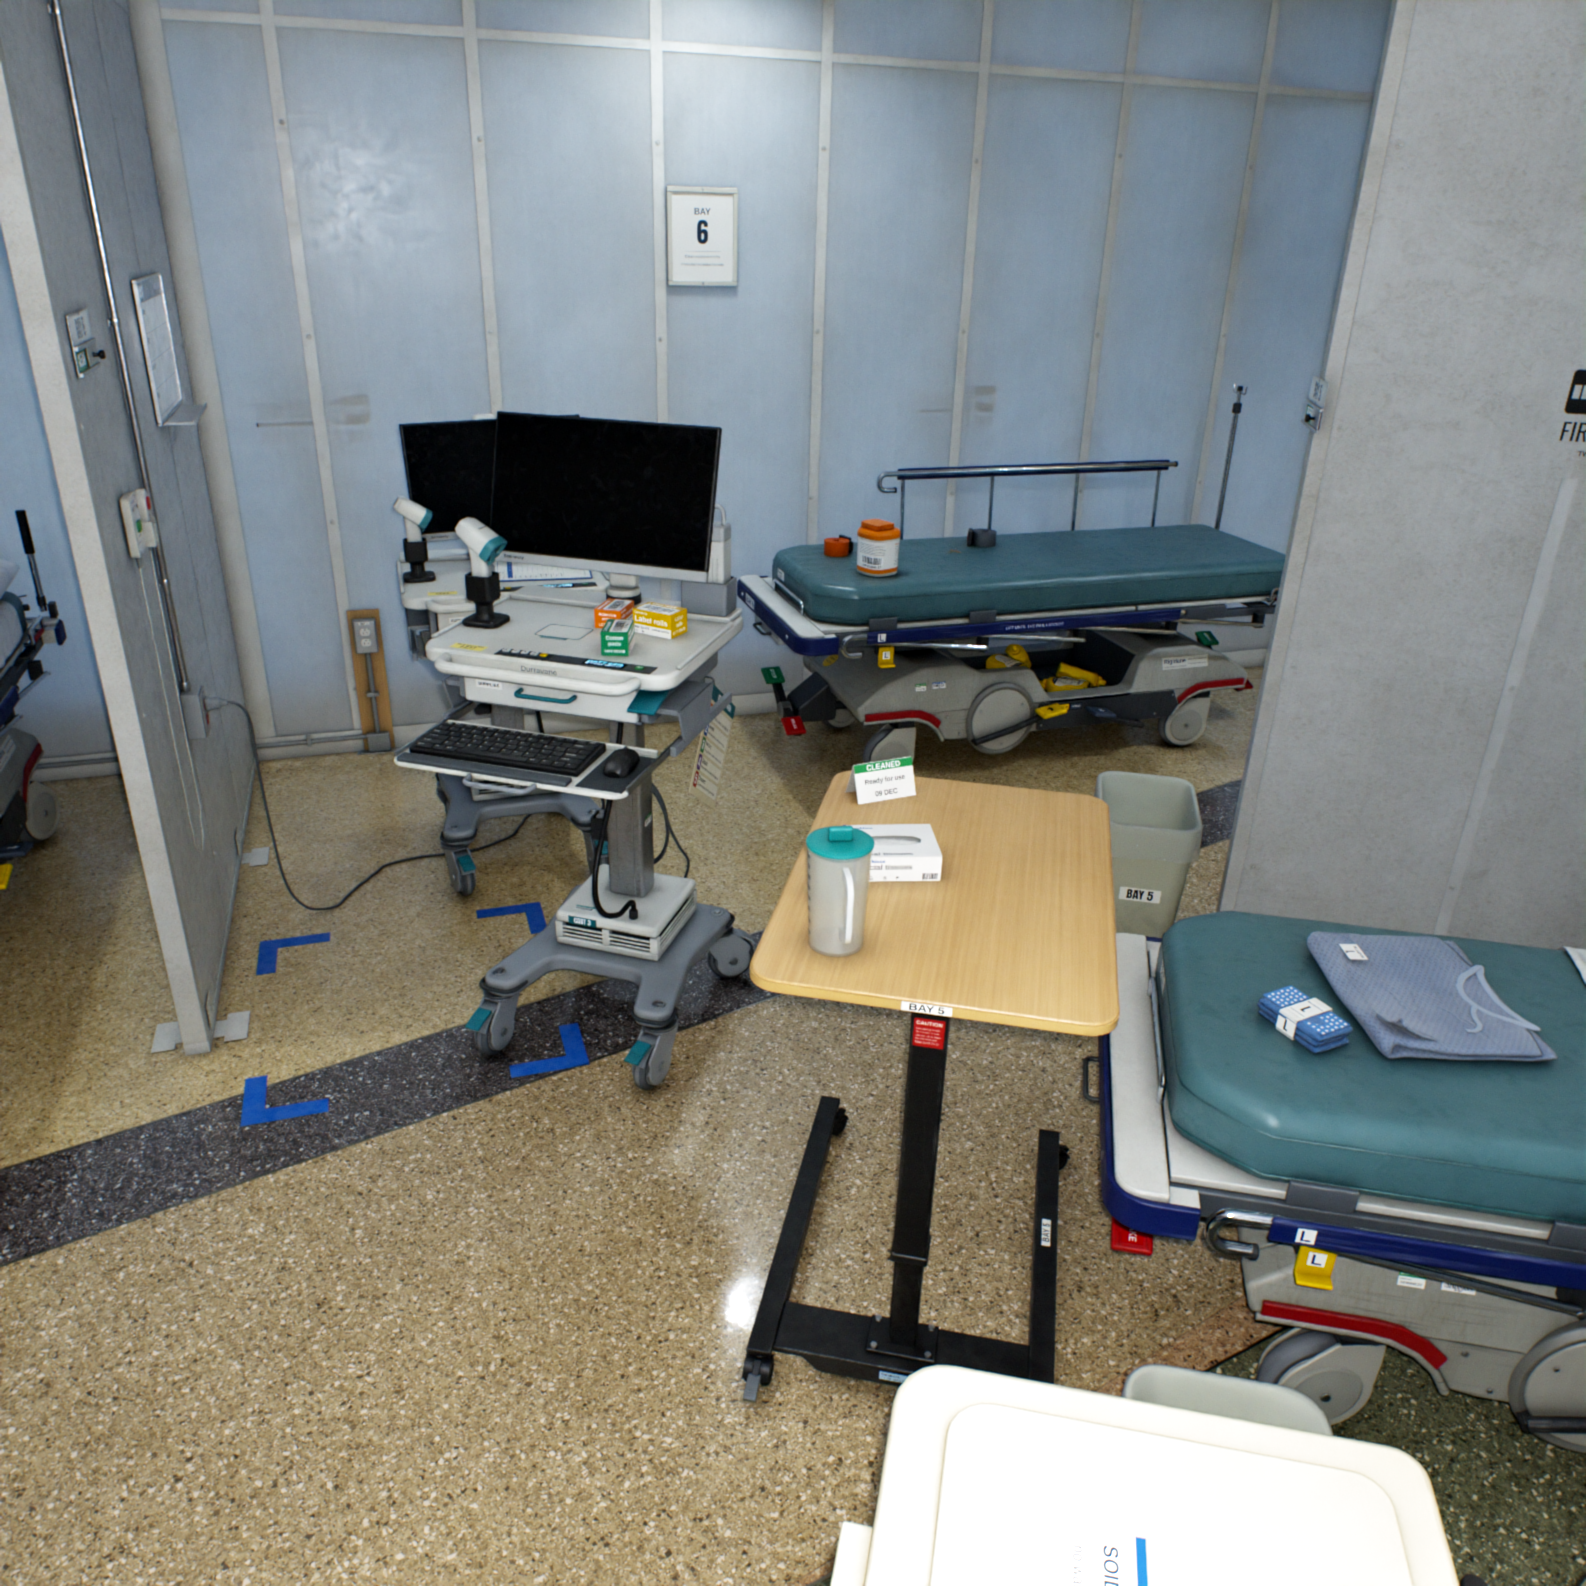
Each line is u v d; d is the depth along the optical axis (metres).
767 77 4.108
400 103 3.815
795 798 4.333
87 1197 2.509
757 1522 1.921
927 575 4.262
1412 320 2.808
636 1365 2.179
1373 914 3.419
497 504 2.680
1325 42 4.656
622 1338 2.231
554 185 4.044
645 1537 1.894
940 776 4.537
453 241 4.018
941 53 4.247
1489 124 2.628
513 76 3.879
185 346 3.883
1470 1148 1.788
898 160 4.350
